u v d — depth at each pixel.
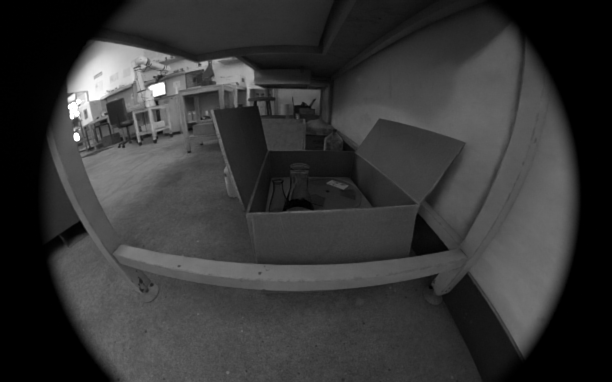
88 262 0.283
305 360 0.234
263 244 0.252
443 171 0.255
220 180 0.871
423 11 0.254
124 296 0.255
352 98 1.130
